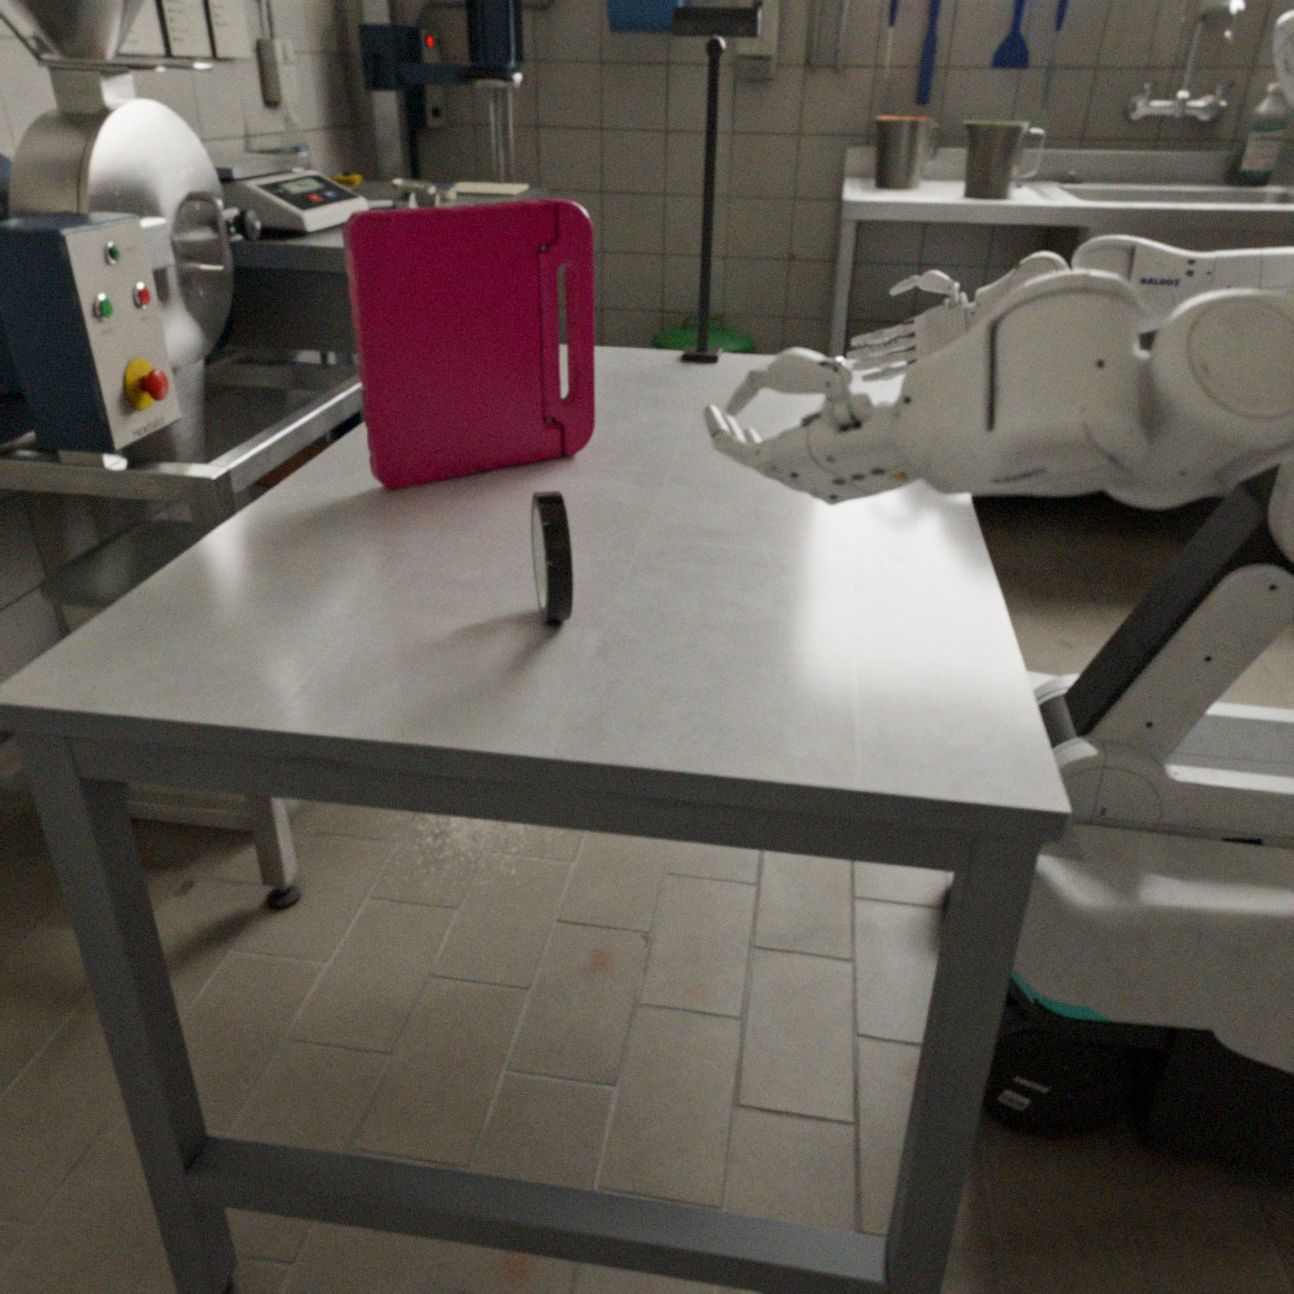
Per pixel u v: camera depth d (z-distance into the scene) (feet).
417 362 3.752
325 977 5.073
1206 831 4.156
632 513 3.747
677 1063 4.668
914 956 5.261
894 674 2.768
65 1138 4.322
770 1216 4.065
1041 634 8.331
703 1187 4.162
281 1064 4.636
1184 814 4.139
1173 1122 4.068
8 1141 4.312
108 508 6.630
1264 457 1.888
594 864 5.817
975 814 2.302
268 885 5.422
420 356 3.749
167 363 4.689
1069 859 4.005
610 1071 4.625
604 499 3.865
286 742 2.497
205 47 7.637
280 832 5.288
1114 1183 4.225
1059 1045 4.116
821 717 2.576
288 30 8.906
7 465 4.529
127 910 2.946
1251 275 4.019
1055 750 4.257
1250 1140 4.040
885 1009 4.960
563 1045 4.742
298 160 6.768
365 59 9.804
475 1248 3.939
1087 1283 3.883
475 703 2.604
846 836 2.420
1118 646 4.276
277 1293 3.797
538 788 2.490
